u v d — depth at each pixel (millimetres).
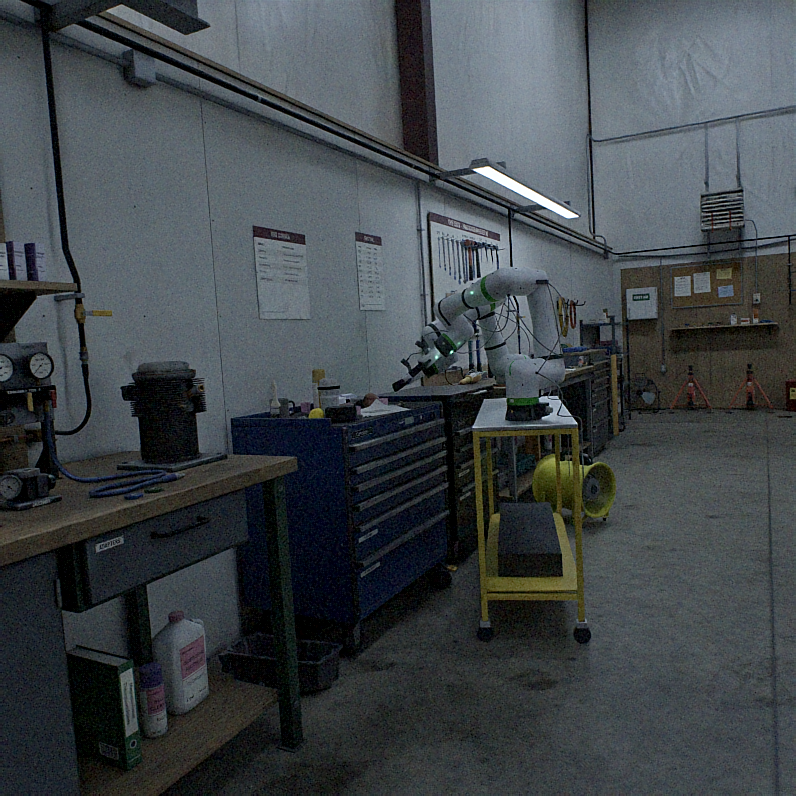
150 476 1841
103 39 2407
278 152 3274
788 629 2781
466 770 1999
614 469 6127
